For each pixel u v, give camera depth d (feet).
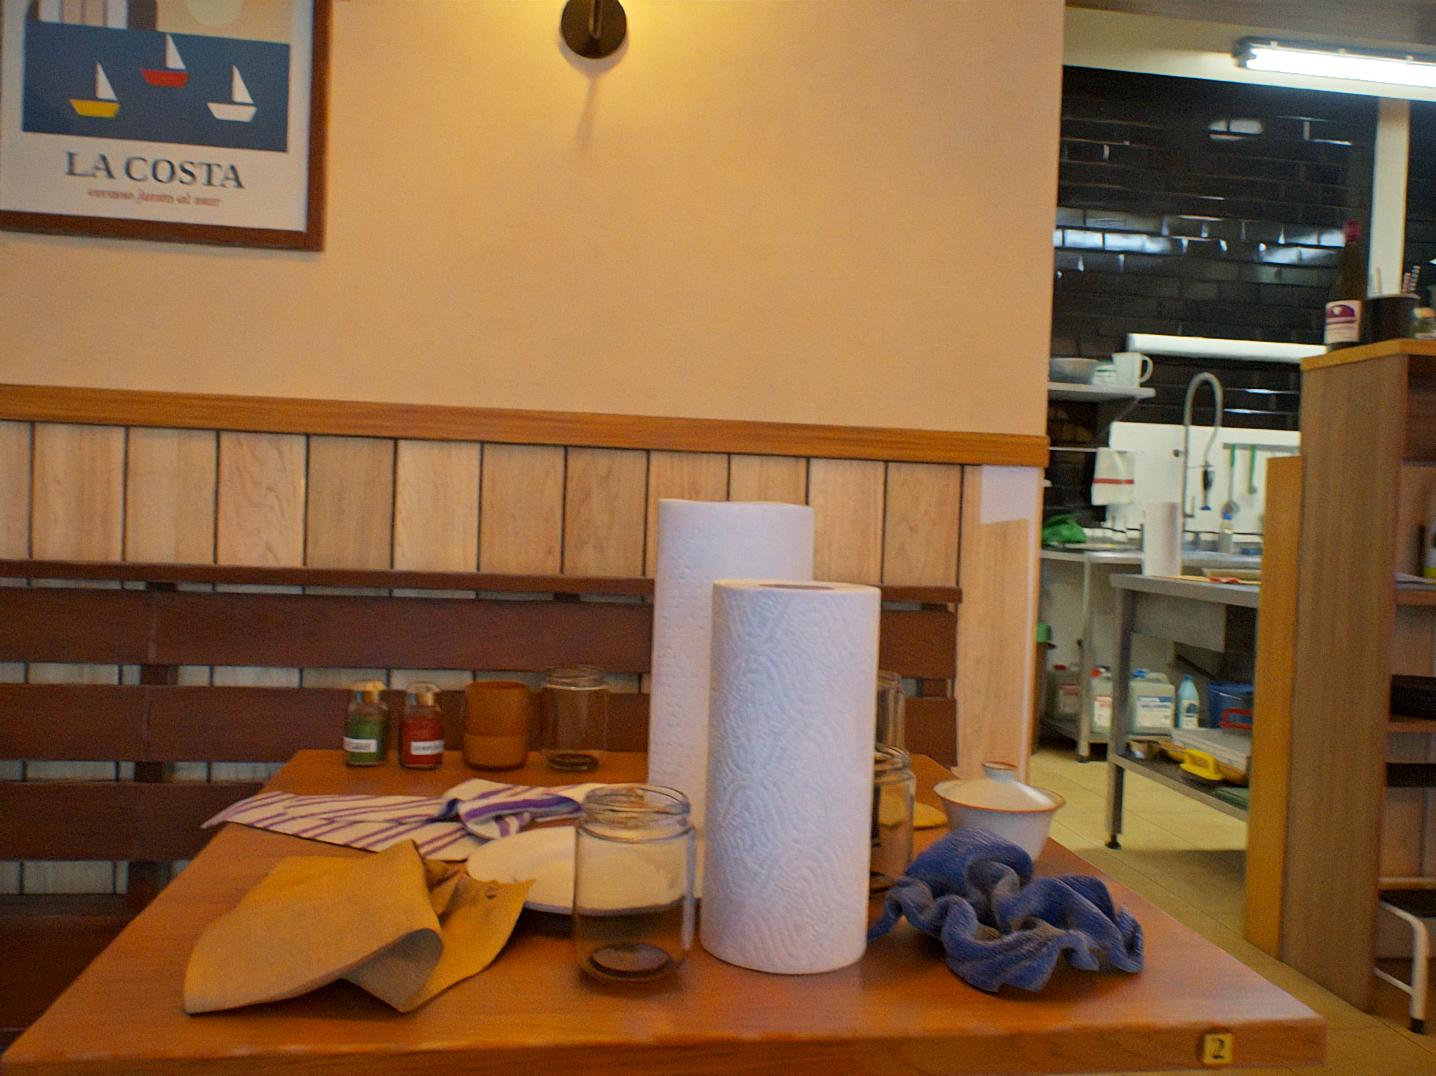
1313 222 18.466
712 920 2.345
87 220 5.246
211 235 5.324
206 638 5.296
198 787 5.208
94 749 5.165
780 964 2.262
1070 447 17.989
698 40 5.694
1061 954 2.422
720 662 2.341
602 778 3.822
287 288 5.450
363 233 5.492
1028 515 6.012
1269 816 9.159
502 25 5.557
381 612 5.425
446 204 5.543
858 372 5.857
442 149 5.534
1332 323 8.712
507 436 5.557
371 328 5.510
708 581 2.991
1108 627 18.161
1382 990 8.496
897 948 2.420
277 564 5.480
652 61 5.665
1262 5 8.946
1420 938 7.778
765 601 2.260
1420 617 9.086
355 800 3.394
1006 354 5.966
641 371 5.700
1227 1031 2.117
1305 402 8.933
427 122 5.520
